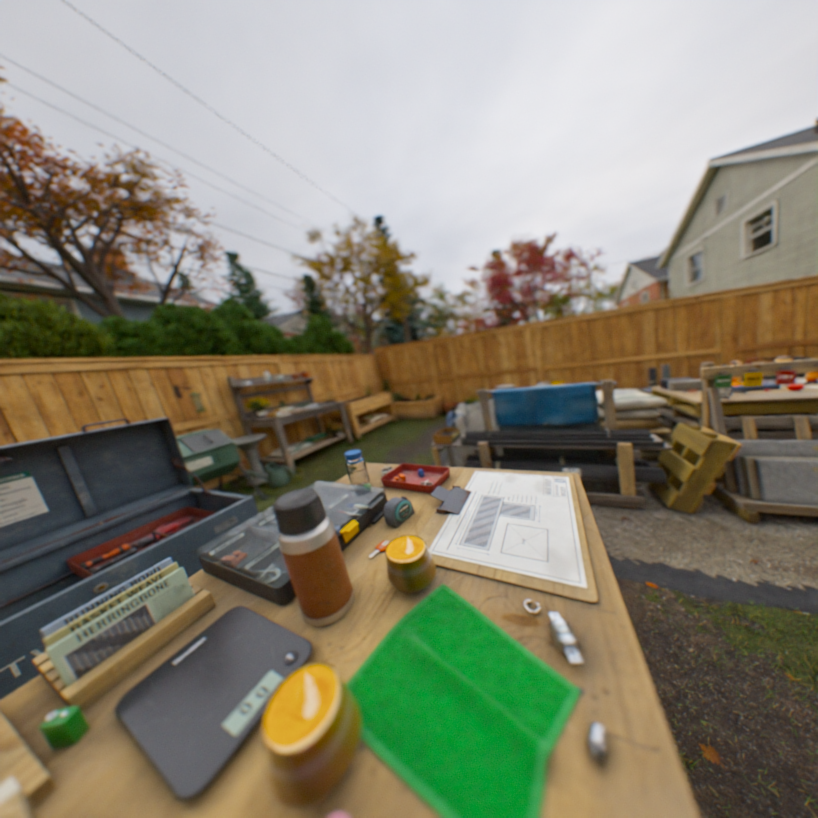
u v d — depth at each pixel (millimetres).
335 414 4291
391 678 343
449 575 499
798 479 1373
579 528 577
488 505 709
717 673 825
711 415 1665
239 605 490
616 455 1923
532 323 4694
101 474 1507
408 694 324
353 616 439
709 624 965
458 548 560
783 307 3520
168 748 292
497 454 2453
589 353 4498
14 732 320
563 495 713
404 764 267
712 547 1307
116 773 287
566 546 528
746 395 1776
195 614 466
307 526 407
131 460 1619
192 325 3802
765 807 586
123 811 260
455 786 249
